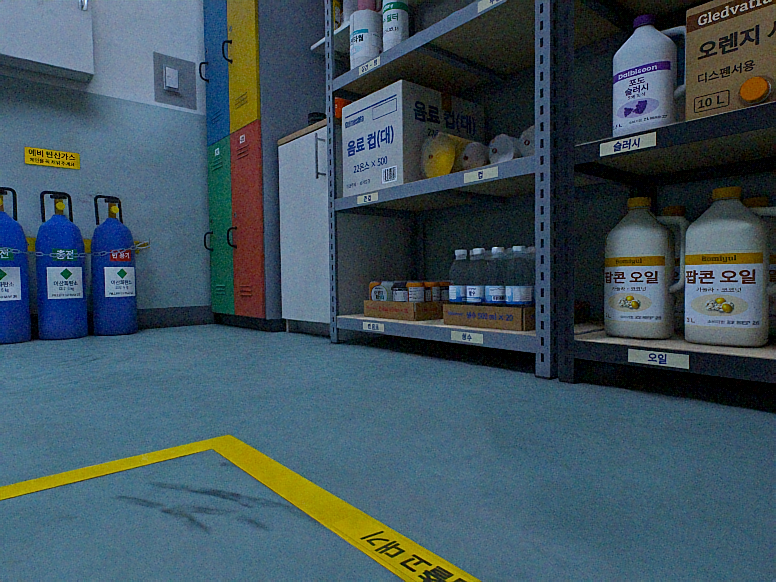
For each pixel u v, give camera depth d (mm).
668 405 904
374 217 1983
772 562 414
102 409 930
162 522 496
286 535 468
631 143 977
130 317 2190
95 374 1274
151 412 905
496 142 1324
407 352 1566
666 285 1045
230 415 878
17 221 2076
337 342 1786
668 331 1054
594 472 605
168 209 2469
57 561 430
